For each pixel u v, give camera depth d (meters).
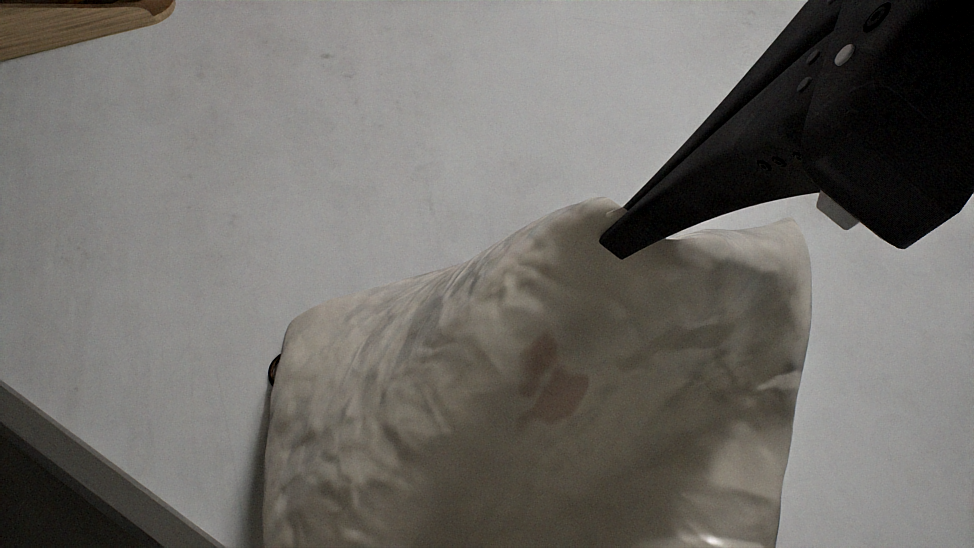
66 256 0.668
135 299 0.651
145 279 0.660
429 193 0.706
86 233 0.679
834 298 0.666
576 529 0.521
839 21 0.344
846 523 0.581
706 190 0.402
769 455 0.532
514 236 0.502
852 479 0.596
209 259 0.670
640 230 0.435
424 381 0.481
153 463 0.589
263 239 0.680
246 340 0.636
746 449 0.530
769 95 0.373
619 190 0.712
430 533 0.488
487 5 0.814
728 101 0.407
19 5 0.749
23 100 0.743
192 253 0.672
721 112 0.407
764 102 0.374
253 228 0.685
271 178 0.709
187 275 0.662
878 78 0.307
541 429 0.482
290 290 0.658
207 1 0.808
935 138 0.309
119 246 0.674
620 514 0.526
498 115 0.748
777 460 0.534
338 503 0.493
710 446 0.529
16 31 0.756
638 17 0.811
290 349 0.602
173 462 0.590
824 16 0.374
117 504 0.611
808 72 0.356
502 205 0.702
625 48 0.791
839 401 0.624
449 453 0.476
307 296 0.656
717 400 0.524
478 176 0.715
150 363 0.626
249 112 0.743
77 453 0.605
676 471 0.529
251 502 0.578
